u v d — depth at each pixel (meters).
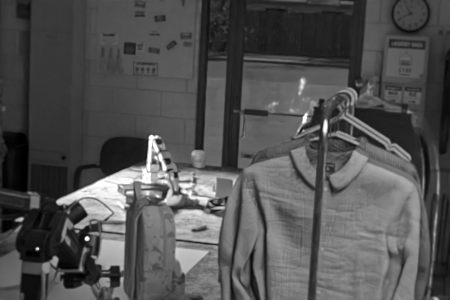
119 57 6.981
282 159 2.361
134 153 6.955
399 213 2.305
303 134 2.650
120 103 7.059
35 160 7.032
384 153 2.434
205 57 6.914
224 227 2.407
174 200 4.330
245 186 2.389
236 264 2.416
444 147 5.995
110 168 6.992
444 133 5.972
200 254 3.530
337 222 2.362
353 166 2.306
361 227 2.348
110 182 4.855
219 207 4.381
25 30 7.168
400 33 6.456
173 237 2.838
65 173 7.143
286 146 2.497
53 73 6.890
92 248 2.331
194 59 6.859
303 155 2.340
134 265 2.873
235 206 2.408
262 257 2.416
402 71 6.246
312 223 2.230
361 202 2.341
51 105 6.934
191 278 3.213
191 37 6.823
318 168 2.196
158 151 4.470
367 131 2.605
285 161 2.356
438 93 6.453
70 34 6.808
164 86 6.950
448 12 6.354
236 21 6.834
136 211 2.875
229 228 2.406
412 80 6.239
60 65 6.866
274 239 2.399
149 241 2.812
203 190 4.775
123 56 6.981
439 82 6.443
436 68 6.431
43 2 6.823
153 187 4.556
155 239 2.813
